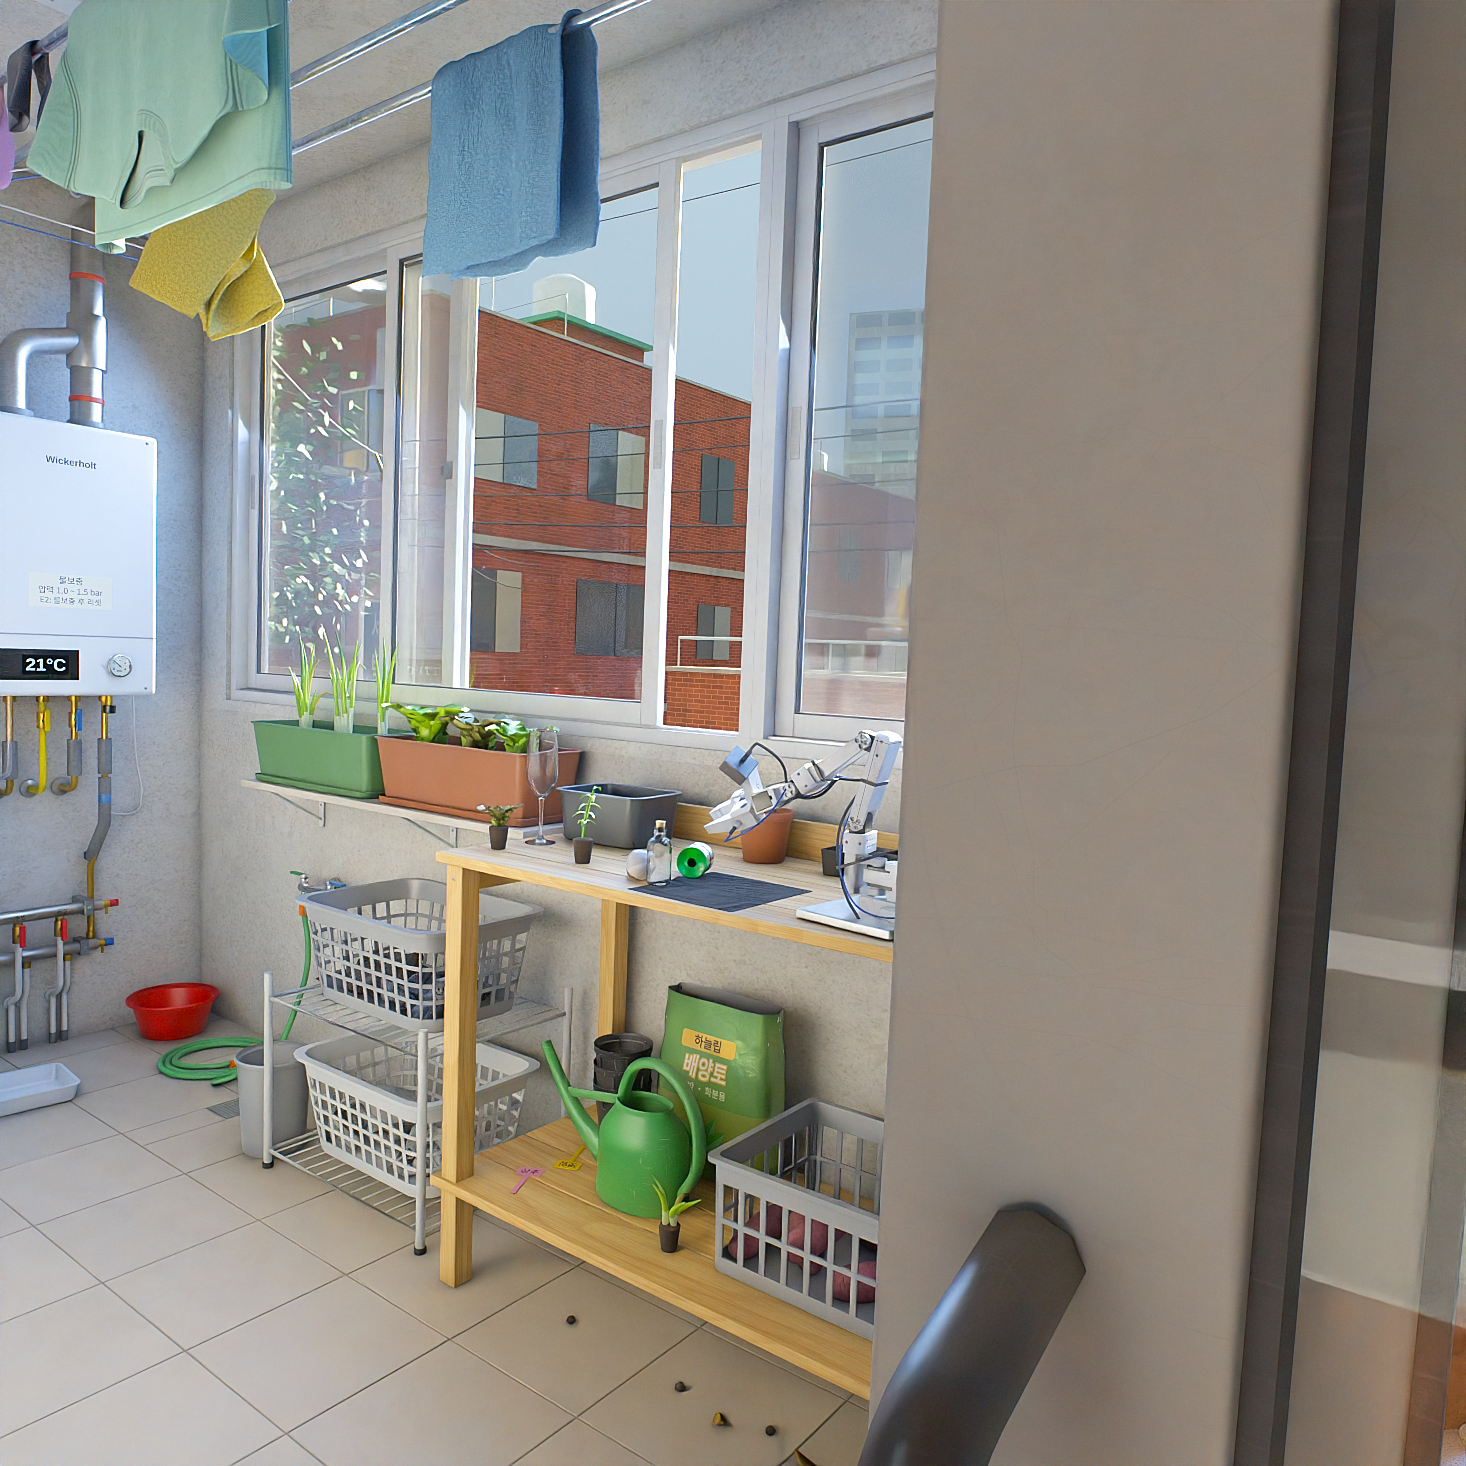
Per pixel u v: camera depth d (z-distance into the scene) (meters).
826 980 2.058
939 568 0.151
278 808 3.152
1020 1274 0.136
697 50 2.168
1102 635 0.138
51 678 2.807
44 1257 2.036
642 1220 1.883
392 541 2.835
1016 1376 0.127
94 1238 2.109
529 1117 2.560
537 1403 1.701
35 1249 2.061
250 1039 3.171
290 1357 1.784
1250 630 0.128
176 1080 2.883
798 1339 1.567
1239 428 0.128
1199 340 0.130
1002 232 0.144
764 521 2.127
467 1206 2.011
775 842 1.971
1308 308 0.124
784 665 2.154
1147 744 0.136
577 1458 1.587
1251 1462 0.135
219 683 3.325
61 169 1.580
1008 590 0.146
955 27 0.147
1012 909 0.147
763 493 2.126
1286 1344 0.138
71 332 2.875
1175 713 0.133
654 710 2.318
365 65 2.320
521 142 1.632
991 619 0.147
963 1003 0.151
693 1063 2.049
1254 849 0.129
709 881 1.801
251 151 1.375
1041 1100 0.145
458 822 2.343
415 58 2.285
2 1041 3.016
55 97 1.578
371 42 1.650
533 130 1.610
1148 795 0.136
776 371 2.099
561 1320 1.918
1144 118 0.133
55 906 3.036
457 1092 1.975
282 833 3.144
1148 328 0.134
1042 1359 0.146
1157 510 0.134
